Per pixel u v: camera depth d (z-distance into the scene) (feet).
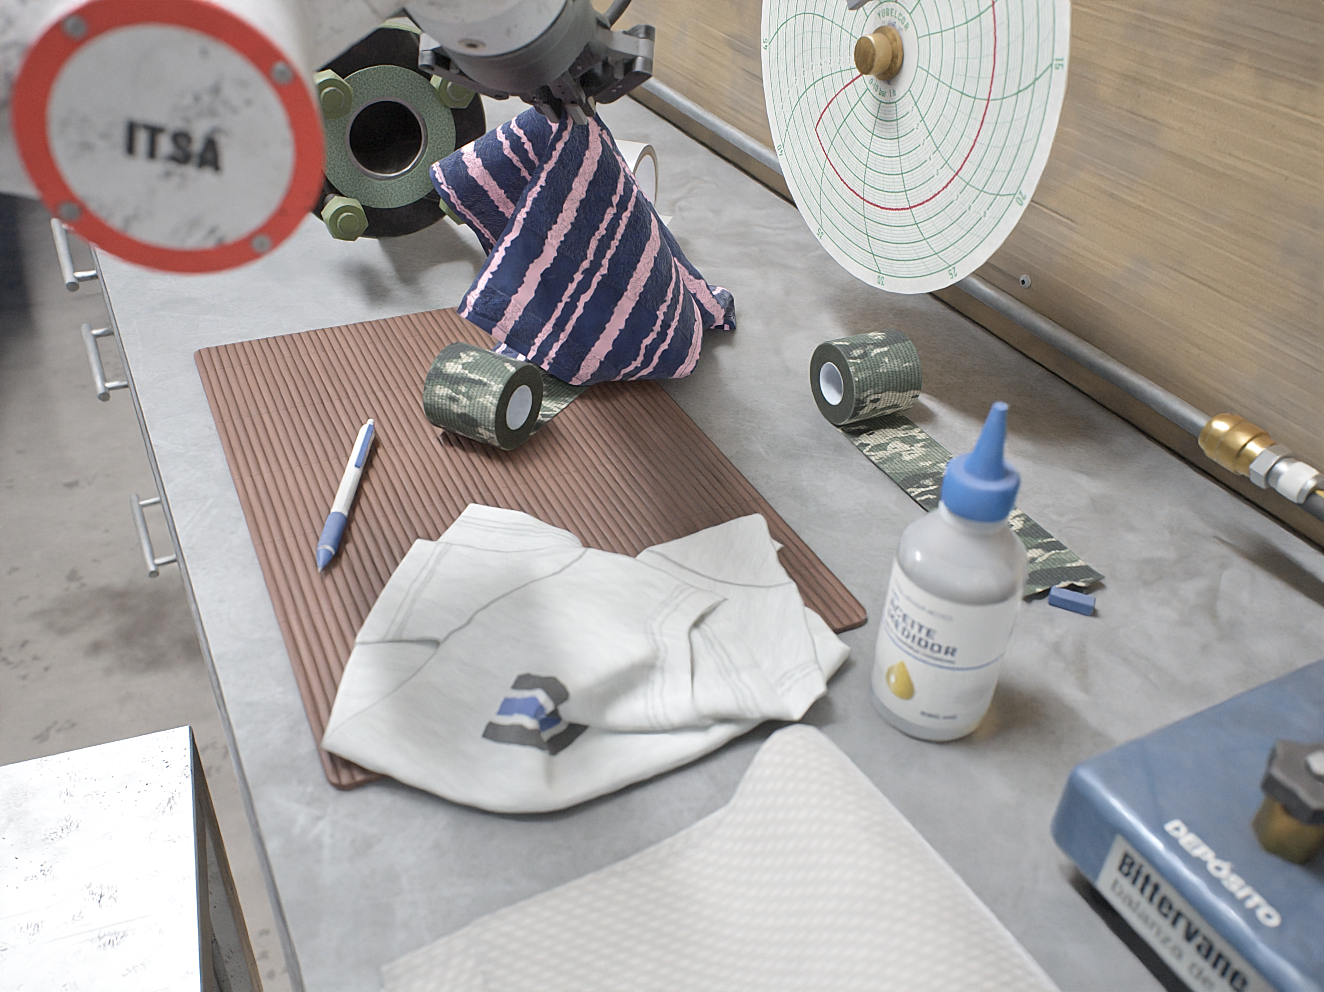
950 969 1.234
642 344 2.403
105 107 1.019
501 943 1.367
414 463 2.200
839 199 2.450
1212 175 2.148
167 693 5.516
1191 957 1.296
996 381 2.586
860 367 2.297
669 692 1.653
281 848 1.500
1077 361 2.471
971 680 1.619
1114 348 2.450
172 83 1.022
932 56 2.096
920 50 2.120
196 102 1.036
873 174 2.327
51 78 0.995
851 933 1.277
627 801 1.584
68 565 6.245
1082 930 1.453
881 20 2.197
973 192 2.082
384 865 1.485
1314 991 1.180
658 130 3.891
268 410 2.331
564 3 1.701
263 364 2.479
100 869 2.210
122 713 5.403
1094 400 2.675
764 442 2.340
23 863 2.215
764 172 3.511
